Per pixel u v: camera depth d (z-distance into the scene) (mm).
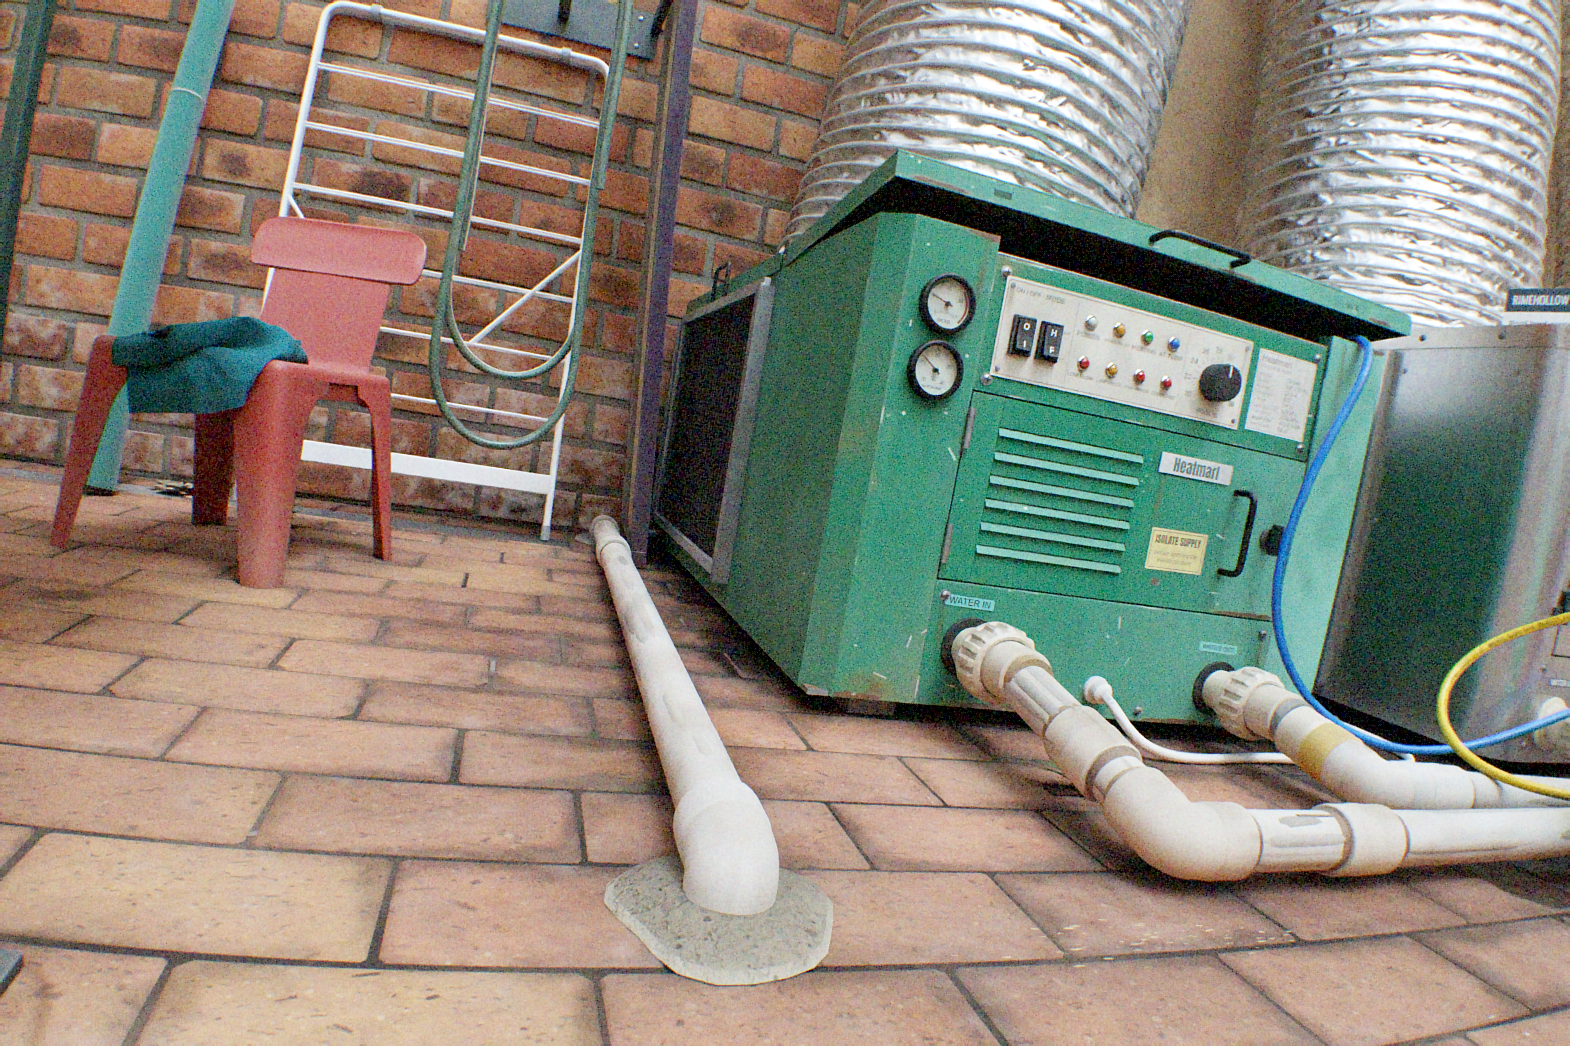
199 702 726
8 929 393
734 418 1490
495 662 1002
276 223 1431
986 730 1061
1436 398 1359
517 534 1930
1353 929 667
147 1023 362
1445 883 786
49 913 415
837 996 491
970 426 986
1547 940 681
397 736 739
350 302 1415
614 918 530
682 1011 455
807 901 571
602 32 1931
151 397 1107
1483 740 1147
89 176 1689
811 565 1022
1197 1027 509
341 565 1337
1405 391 1415
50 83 1632
